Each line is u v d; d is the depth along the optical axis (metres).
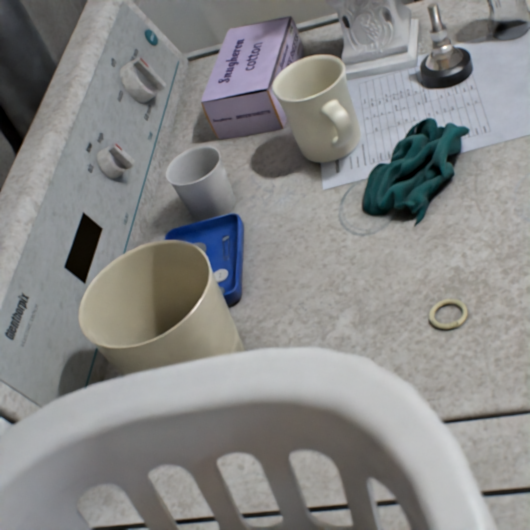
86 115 1.034
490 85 1.006
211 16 1.969
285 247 0.932
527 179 0.880
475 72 1.032
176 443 0.511
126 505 0.767
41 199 0.916
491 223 0.855
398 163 0.937
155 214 1.052
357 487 0.491
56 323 0.861
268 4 1.946
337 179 0.980
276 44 1.115
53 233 0.909
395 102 1.044
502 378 0.728
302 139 0.989
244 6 1.956
